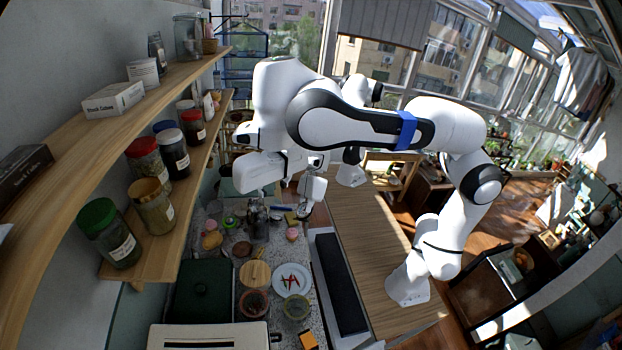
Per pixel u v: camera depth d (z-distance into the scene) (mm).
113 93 291
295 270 920
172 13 690
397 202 2707
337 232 1113
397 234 1137
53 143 222
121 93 296
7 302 66
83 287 309
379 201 1331
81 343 258
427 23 1897
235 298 790
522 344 1023
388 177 2622
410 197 2631
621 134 1467
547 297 857
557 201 2458
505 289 1168
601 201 1807
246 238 1020
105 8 316
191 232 995
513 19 1859
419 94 2560
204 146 799
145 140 484
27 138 193
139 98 359
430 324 877
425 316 793
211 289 701
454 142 379
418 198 2479
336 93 326
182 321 596
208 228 992
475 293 1422
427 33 2035
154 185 421
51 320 205
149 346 384
